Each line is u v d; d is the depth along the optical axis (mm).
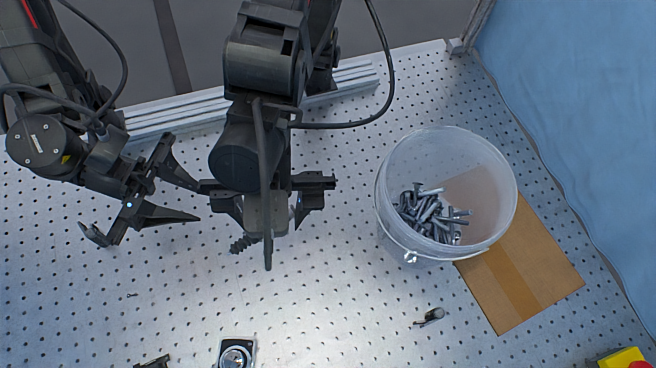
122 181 498
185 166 780
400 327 681
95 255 692
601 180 718
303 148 818
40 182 742
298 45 372
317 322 674
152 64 1766
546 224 787
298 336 662
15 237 694
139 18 1878
